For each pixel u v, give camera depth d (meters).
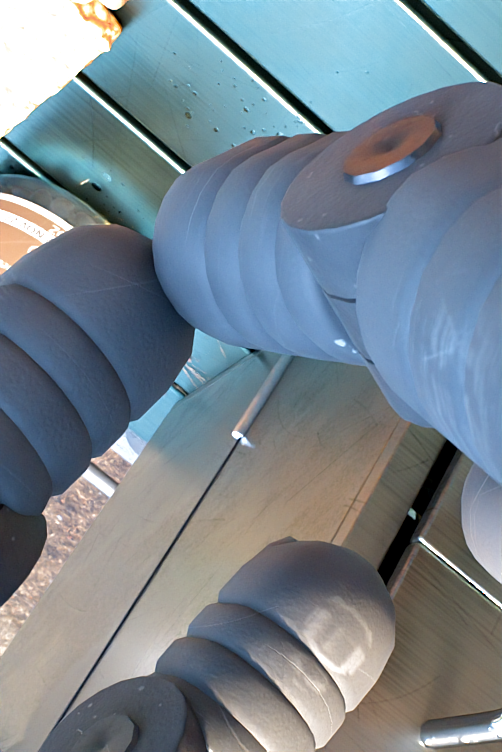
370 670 0.120
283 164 0.092
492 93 0.082
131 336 0.102
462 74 0.414
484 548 0.117
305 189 0.085
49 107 0.525
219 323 0.099
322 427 0.416
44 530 0.102
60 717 0.430
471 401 0.065
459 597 0.334
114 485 1.894
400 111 0.088
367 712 0.311
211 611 0.122
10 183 0.577
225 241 0.094
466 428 0.068
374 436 0.369
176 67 0.473
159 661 0.121
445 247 0.069
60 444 0.099
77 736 0.116
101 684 0.420
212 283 0.096
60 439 0.099
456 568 0.336
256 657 0.115
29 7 0.464
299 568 0.120
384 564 0.602
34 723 0.453
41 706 0.461
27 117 0.536
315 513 0.365
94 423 0.101
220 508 0.448
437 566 0.333
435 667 0.324
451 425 0.069
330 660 0.117
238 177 0.095
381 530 0.338
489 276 0.065
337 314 0.087
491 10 0.391
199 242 0.097
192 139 0.498
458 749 0.320
